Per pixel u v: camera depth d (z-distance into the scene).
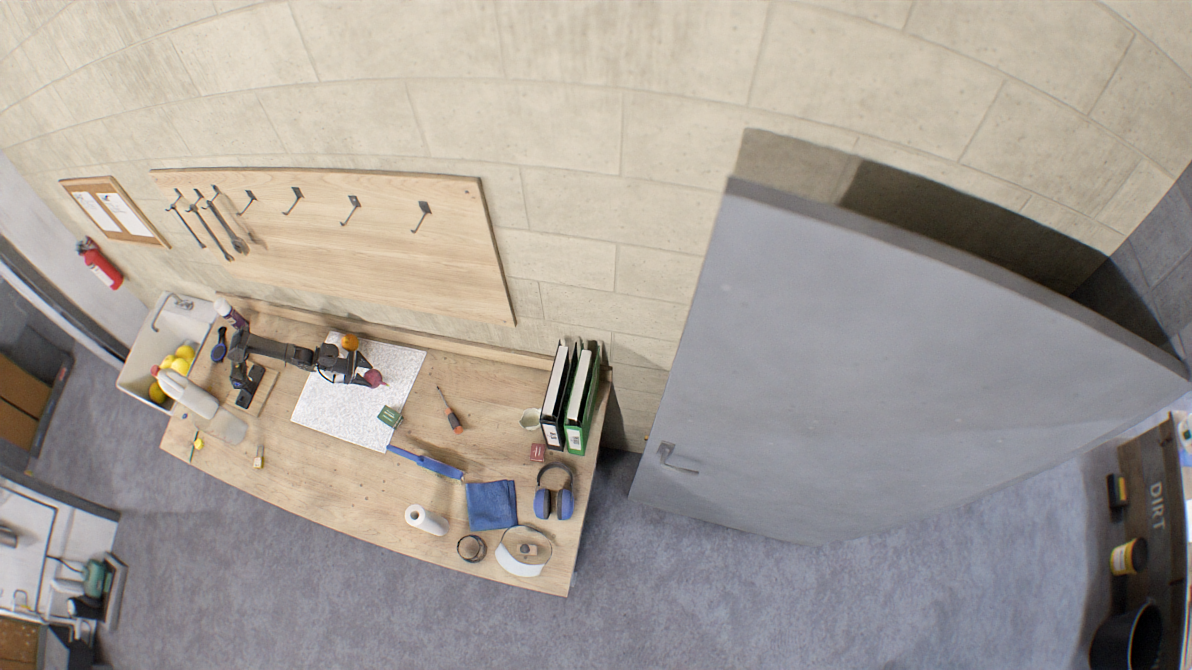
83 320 1.906
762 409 1.054
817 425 1.035
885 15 0.521
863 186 0.802
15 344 2.173
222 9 0.659
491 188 1.029
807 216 0.570
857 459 1.126
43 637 1.262
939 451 0.950
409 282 1.406
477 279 1.319
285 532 2.258
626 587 2.161
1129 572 1.643
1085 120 0.494
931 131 0.655
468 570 1.410
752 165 0.834
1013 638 1.768
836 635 1.964
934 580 2.040
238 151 1.033
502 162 0.956
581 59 0.720
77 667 1.333
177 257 1.665
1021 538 2.073
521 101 0.815
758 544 2.237
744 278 0.709
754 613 2.063
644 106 0.778
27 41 0.617
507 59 0.741
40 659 1.166
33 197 1.406
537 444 1.595
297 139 0.975
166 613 1.923
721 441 1.296
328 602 2.083
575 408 1.380
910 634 1.909
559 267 1.236
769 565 2.180
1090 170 0.561
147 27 0.674
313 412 1.671
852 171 0.781
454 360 1.779
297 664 1.893
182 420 1.642
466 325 1.624
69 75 0.770
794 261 0.641
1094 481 2.160
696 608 2.094
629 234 1.075
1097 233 0.660
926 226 0.833
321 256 1.375
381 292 1.498
